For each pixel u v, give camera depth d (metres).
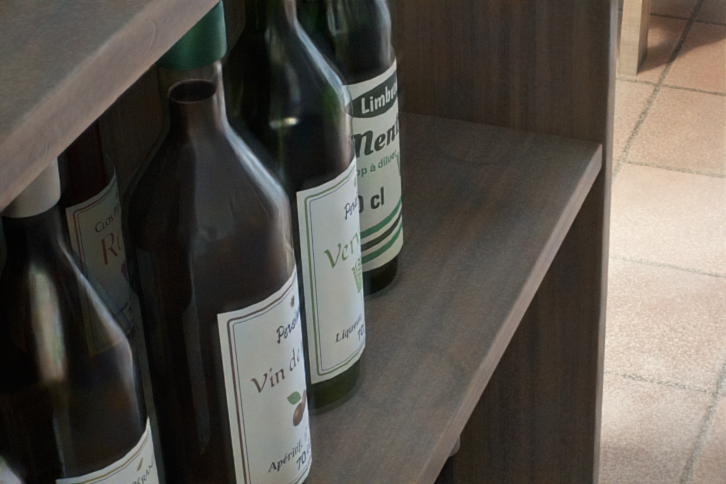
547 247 1.105
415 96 1.253
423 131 1.235
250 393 0.822
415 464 0.927
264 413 0.833
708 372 1.824
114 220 0.953
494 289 1.064
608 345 1.873
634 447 1.726
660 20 2.548
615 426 1.755
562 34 1.180
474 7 1.195
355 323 0.952
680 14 2.563
